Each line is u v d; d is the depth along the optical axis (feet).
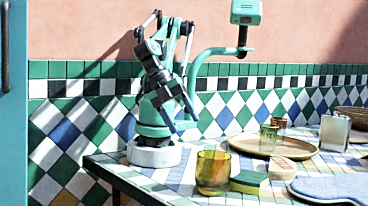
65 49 3.679
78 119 3.849
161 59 3.384
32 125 3.596
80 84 3.799
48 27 3.553
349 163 4.098
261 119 5.425
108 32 3.903
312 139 4.985
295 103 5.804
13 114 2.833
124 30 4.001
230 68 4.920
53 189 3.821
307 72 5.848
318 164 3.986
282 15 5.348
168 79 3.041
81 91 3.817
